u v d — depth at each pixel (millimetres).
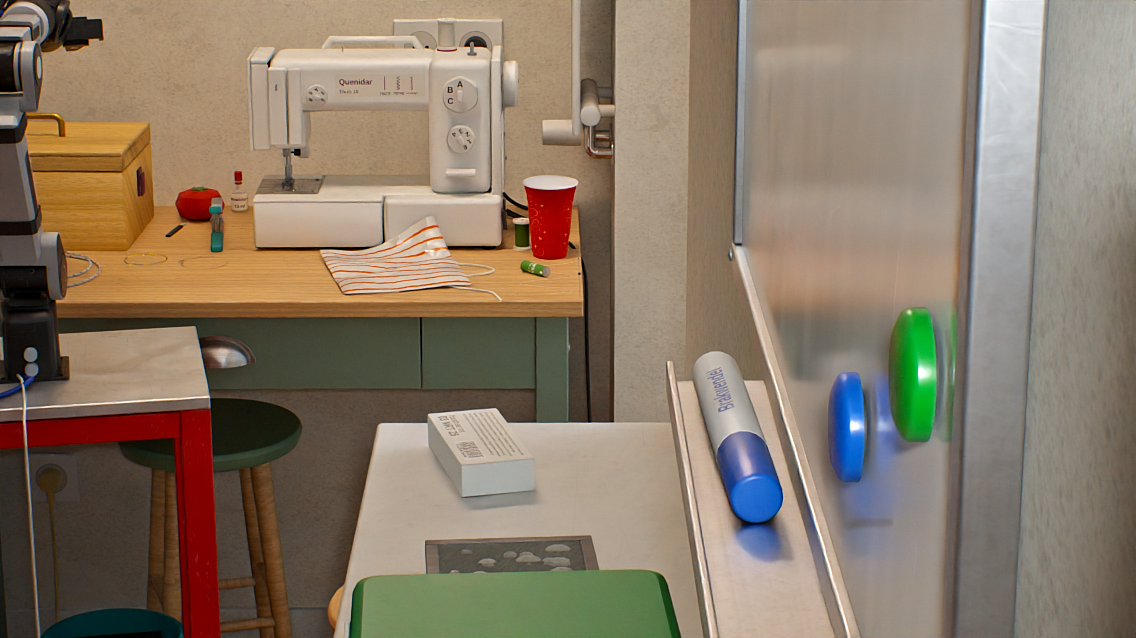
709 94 1425
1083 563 427
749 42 1029
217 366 3277
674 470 1588
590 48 3715
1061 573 445
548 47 3714
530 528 1488
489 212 3488
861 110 660
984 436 477
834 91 722
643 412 3596
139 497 3916
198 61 3716
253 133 3500
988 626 489
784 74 876
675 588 1397
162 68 3719
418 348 3301
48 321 2968
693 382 901
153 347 3123
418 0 3692
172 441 3582
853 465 645
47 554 3943
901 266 585
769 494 776
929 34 541
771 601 718
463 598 1166
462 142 3473
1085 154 424
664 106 3467
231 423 3661
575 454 1618
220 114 3740
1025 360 473
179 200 3670
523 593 1172
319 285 3329
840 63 707
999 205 464
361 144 3755
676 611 1365
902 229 583
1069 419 438
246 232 3612
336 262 3416
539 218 3438
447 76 3467
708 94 1434
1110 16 405
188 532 2971
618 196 3503
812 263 784
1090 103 420
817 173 769
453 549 1431
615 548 1456
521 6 3696
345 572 3955
